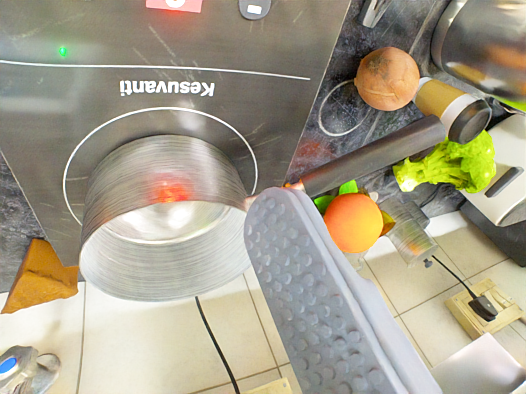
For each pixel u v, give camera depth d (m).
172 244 0.316
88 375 0.330
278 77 0.222
